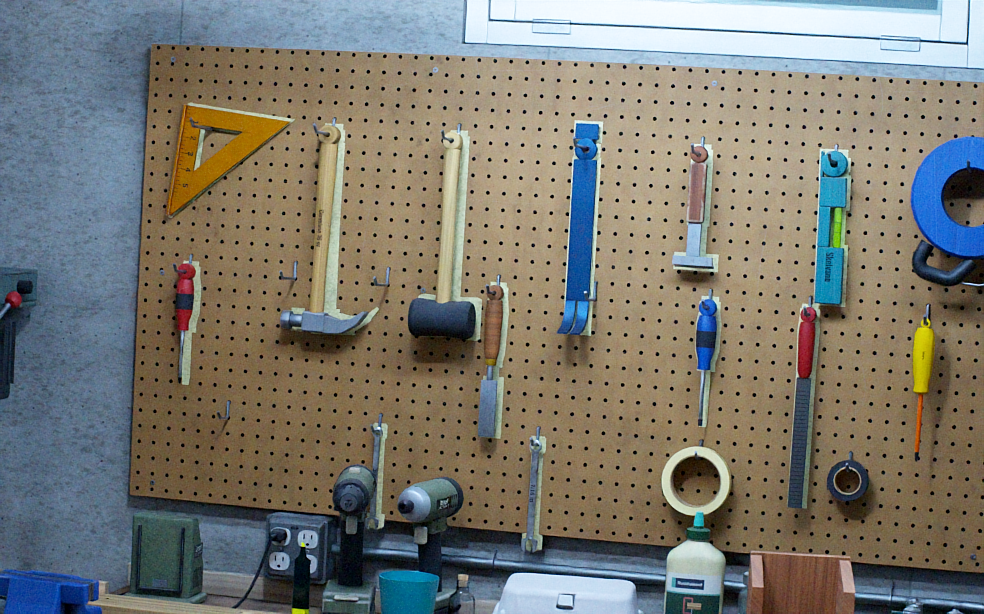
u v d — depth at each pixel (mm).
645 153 3580
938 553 3499
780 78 3525
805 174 3522
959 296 3474
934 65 3503
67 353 3852
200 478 3779
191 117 3741
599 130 3595
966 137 3401
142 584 3662
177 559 3652
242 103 3733
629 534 3612
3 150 3864
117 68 3808
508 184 3634
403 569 3728
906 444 3503
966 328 3474
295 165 3716
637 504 3607
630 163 3586
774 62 3550
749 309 3552
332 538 3725
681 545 3527
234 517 3793
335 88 3694
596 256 3605
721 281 3561
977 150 3393
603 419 3614
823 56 3543
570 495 3632
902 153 3485
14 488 3886
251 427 3753
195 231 3762
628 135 3585
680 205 3570
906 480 3506
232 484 3766
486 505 3665
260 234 3735
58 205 3844
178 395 3781
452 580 3709
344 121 3693
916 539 3506
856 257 3509
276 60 3716
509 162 3632
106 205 3823
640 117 3579
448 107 3651
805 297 3531
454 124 3650
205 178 3737
